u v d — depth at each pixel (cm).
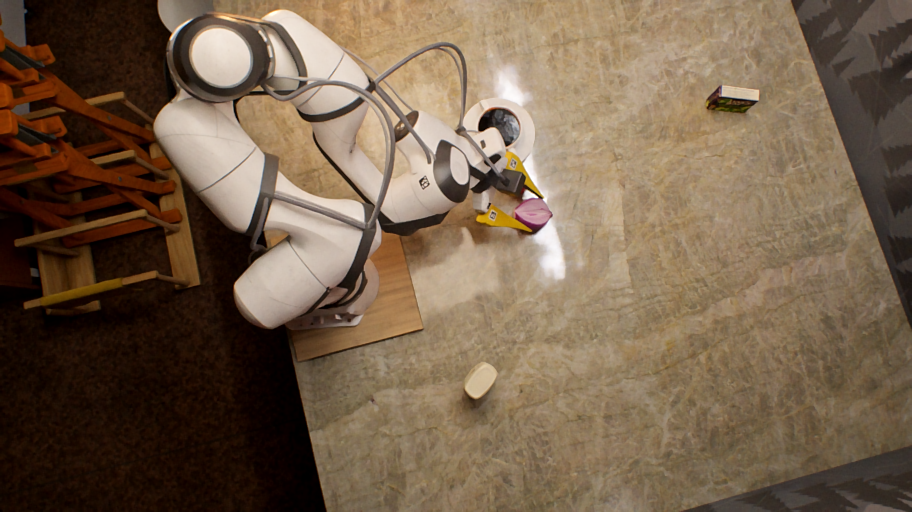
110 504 210.2
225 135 82.1
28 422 213.9
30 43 233.8
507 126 130.9
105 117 189.9
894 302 131.1
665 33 139.4
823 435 127.0
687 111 136.8
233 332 219.0
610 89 137.4
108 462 212.2
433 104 136.5
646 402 127.7
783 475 125.8
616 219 133.2
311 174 134.0
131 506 210.2
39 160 152.4
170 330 218.9
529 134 134.0
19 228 211.0
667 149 135.5
